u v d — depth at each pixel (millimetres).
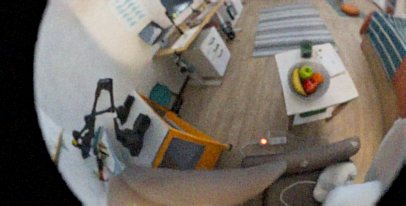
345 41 1075
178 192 79
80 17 420
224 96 1428
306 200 267
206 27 1631
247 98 1283
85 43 559
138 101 760
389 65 353
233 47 1944
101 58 763
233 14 2580
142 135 505
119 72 971
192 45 1319
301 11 1815
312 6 1784
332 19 1382
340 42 1110
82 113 511
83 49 546
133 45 1111
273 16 2049
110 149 397
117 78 948
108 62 844
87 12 487
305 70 509
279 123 978
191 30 1176
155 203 101
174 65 1684
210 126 1253
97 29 666
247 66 1563
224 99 1401
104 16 707
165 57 1541
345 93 413
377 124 426
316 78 479
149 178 90
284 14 1954
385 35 360
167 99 1435
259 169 151
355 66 856
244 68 1564
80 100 513
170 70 1622
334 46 1124
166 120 1136
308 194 287
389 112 313
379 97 517
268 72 1367
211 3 1569
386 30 329
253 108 1182
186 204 74
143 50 1238
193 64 1502
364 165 315
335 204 69
